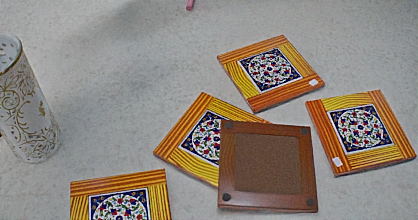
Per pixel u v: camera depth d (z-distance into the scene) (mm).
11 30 641
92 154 489
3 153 490
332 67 576
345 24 636
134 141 501
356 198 448
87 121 521
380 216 433
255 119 508
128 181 455
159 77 567
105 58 593
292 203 434
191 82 561
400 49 600
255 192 440
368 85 554
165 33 625
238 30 627
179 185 462
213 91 550
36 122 439
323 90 549
